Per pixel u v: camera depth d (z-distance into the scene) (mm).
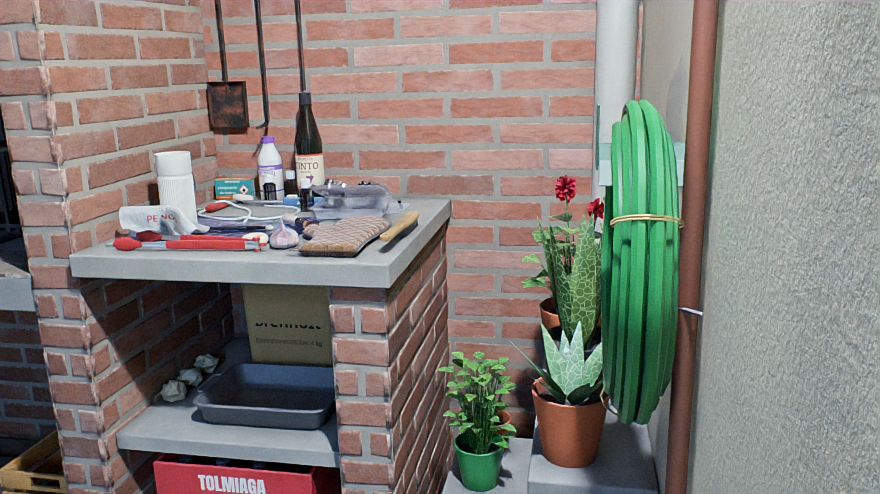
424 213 1819
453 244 2044
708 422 778
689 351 807
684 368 811
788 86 504
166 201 1684
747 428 601
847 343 383
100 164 1606
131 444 1673
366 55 1957
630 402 798
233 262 1434
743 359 622
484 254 2032
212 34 2028
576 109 1884
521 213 1982
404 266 1495
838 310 397
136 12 1724
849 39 390
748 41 631
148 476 1818
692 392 824
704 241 830
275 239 1487
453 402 2168
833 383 403
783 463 495
